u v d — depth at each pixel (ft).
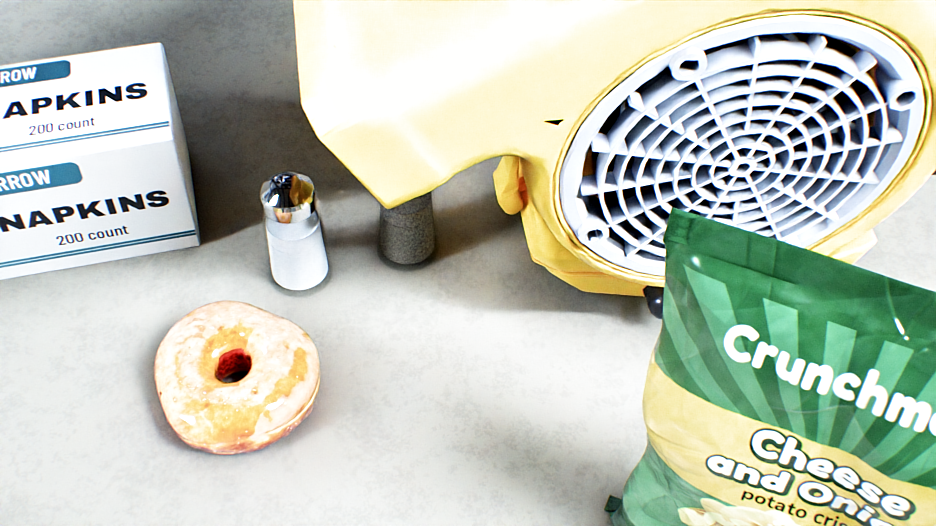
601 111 1.754
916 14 1.684
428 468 2.183
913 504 1.519
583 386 2.300
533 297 2.437
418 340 2.366
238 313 2.261
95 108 2.312
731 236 1.473
